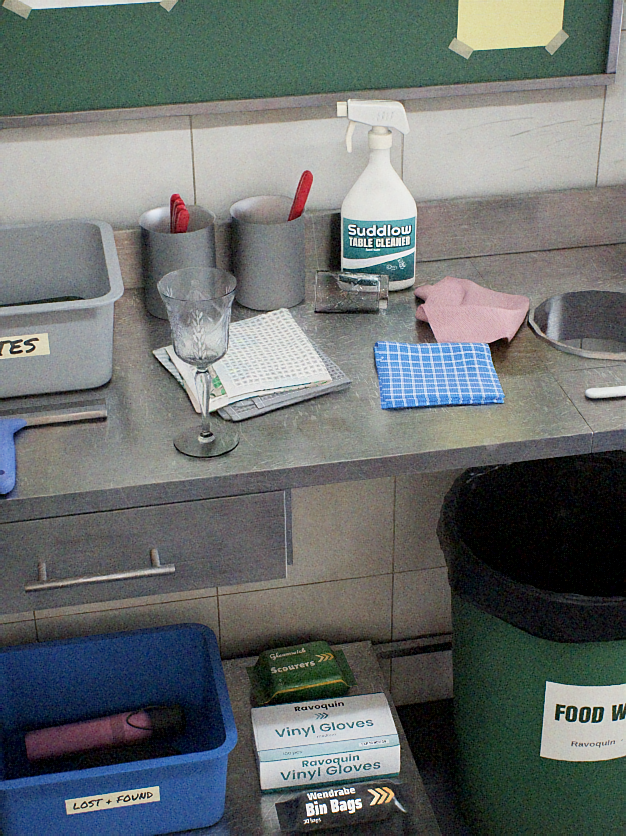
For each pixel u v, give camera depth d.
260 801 2.096
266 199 1.973
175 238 1.865
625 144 2.079
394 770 2.130
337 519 2.316
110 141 1.923
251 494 1.620
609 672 1.978
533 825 2.172
